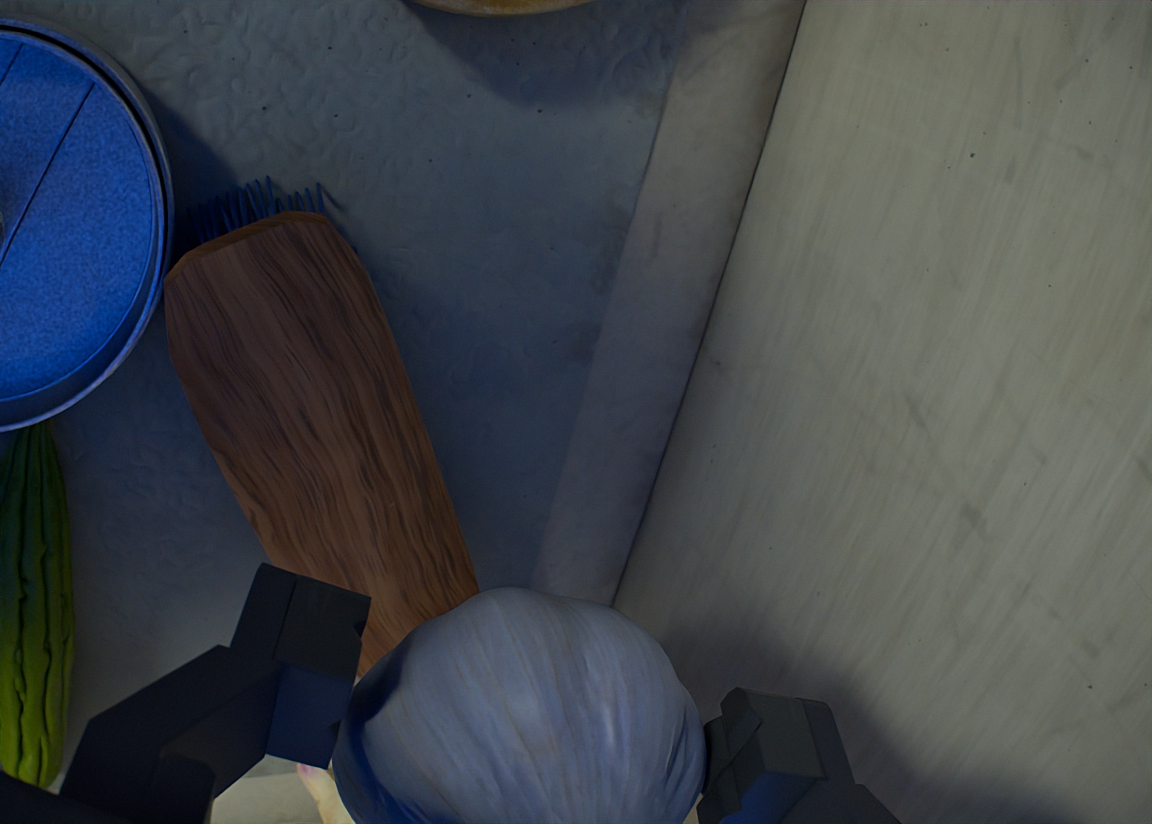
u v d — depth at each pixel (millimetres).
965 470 240
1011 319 223
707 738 120
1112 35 180
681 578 372
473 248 289
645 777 98
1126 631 188
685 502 369
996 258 226
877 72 261
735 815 107
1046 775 207
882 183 264
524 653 99
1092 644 198
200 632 327
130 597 304
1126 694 186
